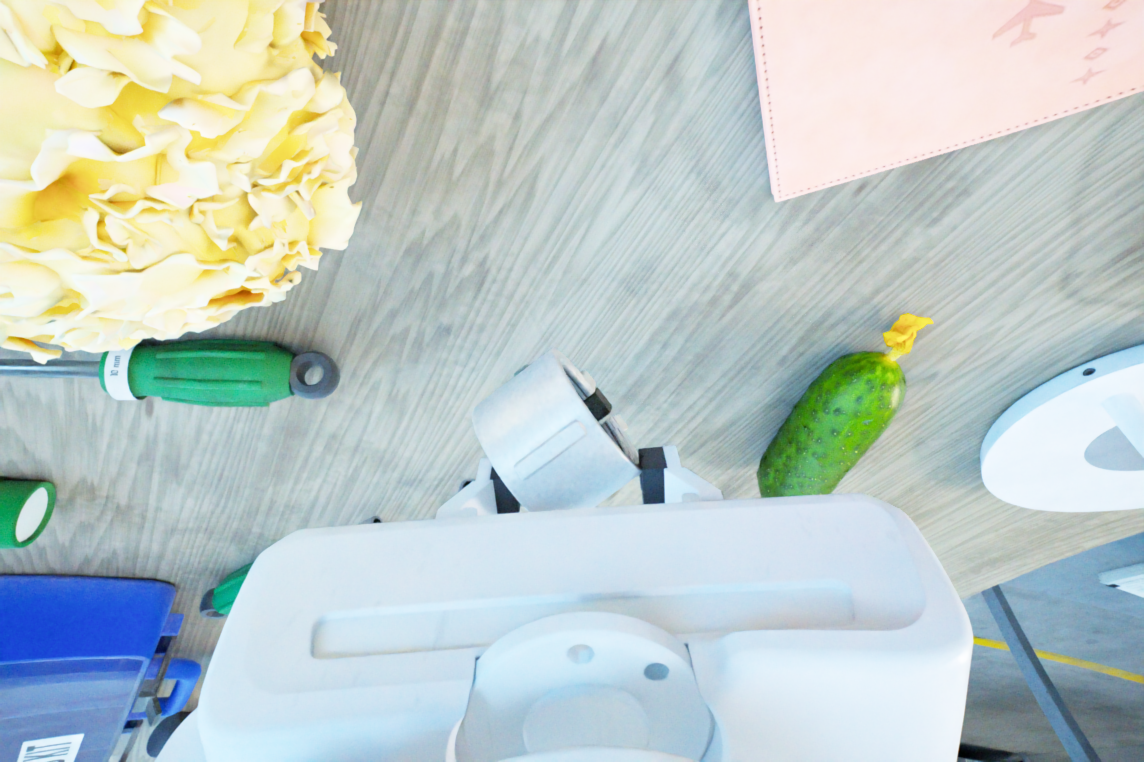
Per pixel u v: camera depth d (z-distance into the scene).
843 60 0.264
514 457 0.247
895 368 0.381
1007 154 0.311
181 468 0.457
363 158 0.292
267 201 0.212
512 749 0.181
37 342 0.364
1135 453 0.475
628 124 0.287
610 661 0.169
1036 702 4.093
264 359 0.356
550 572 0.203
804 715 0.165
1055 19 0.261
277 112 0.195
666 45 0.264
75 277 0.195
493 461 0.249
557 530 0.218
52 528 0.499
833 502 0.222
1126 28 0.267
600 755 0.125
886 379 0.379
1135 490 0.512
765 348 0.401
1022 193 0.328
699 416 0.449
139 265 0.197
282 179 0.200
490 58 0.263
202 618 0.637
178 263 0.209
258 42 0.184
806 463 0.420
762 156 0.303
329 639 0.190
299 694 0.172
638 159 0.300
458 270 0.342
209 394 0.354
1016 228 0.344
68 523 0.497
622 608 0.192
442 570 0.206
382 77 0.267
